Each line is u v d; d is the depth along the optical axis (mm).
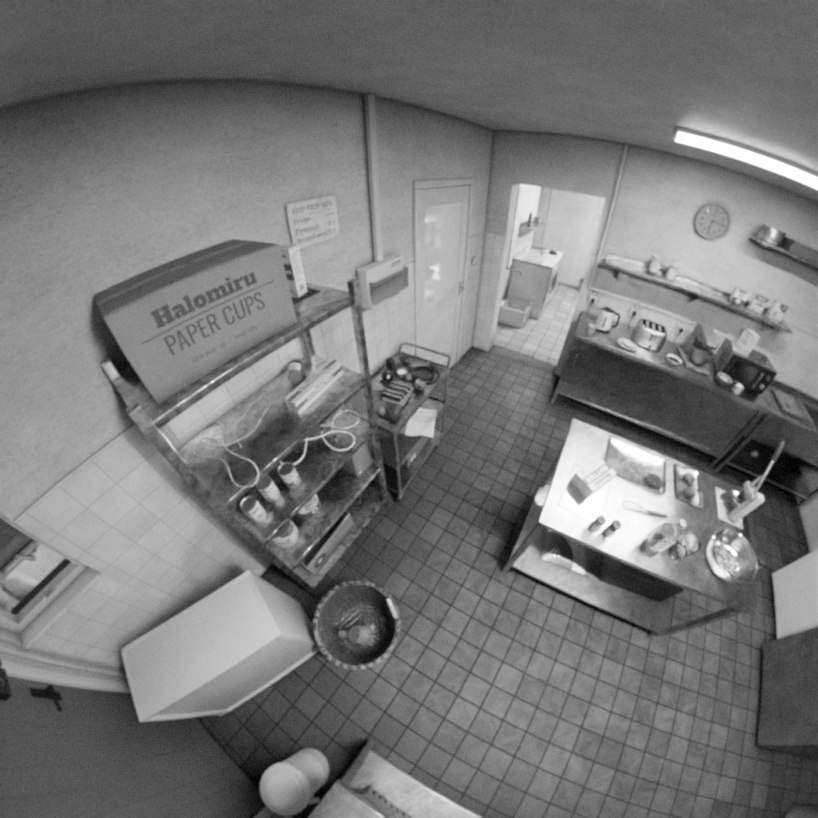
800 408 1777
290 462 1459
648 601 1468
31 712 374
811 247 1317
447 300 2846
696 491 1303
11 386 502
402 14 421
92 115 428
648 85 609
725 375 2006
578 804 810
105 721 613
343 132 1149
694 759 825
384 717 1242
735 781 636
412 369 2172
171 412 652
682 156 1609
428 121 1568
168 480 1073
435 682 1391
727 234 1723
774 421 1757
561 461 1512
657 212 1979
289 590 1777
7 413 504
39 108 312
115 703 741
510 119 1689
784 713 709
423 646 1547
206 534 1332
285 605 1374
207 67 529
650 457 1496
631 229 2188
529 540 1465
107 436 809
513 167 2419
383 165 1453
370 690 1352
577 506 1310
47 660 600
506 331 4317
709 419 2201
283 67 663
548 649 1488
